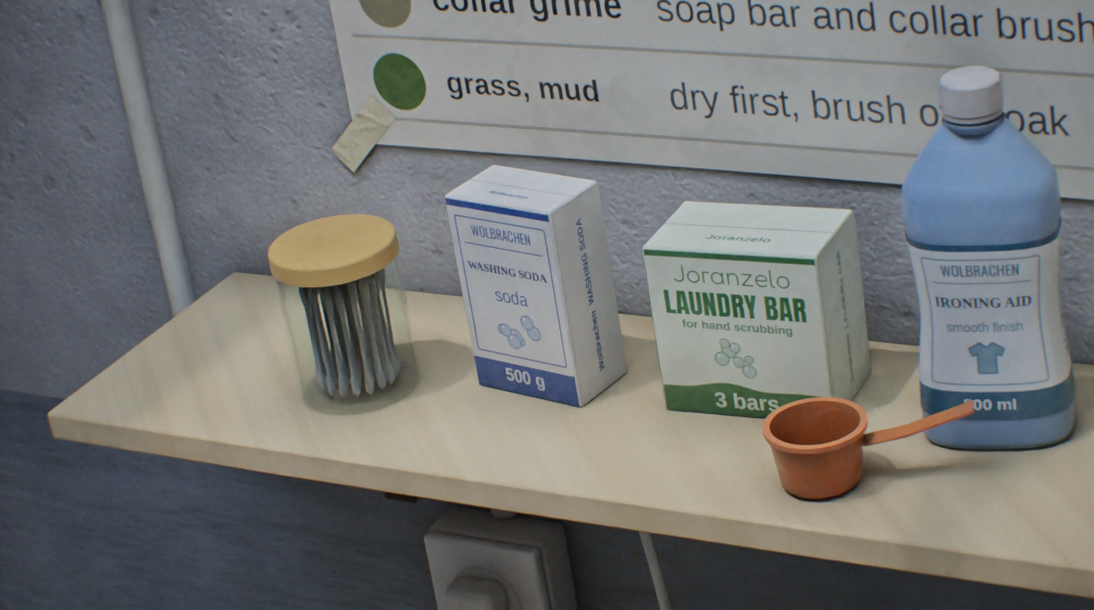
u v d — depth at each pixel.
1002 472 1.320
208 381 1.554
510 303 1.450
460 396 1.487
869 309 1.468
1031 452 1.334
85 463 1.861
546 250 1.415
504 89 1.521
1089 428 1.347
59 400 1.844
